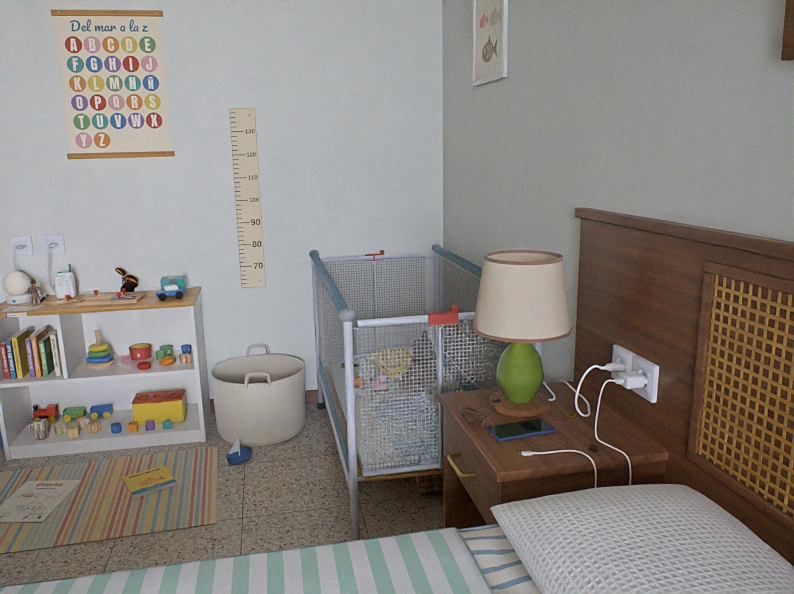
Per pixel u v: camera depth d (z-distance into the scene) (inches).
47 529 82.44
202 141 110.11
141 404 108.43
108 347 108.40
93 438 104.44
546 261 57.79
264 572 43.50
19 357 101.24
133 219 110.52
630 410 59.53
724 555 35.14
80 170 107.16
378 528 82.19
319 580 42.54
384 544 46.66
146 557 76.78
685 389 51.26
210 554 77.26
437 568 43.29
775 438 42.07
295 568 43.88
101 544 79.46
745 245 43.01
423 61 114.72
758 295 42.73
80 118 105.19
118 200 109.37
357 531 76.64
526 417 61.44
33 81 102.90
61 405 113.98
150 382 116.32
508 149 87.30
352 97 113.58
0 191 105.33
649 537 37.02
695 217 50.07
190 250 113.54
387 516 84.89
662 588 32.71
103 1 102.50
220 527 82.94
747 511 45.01
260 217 114.28
